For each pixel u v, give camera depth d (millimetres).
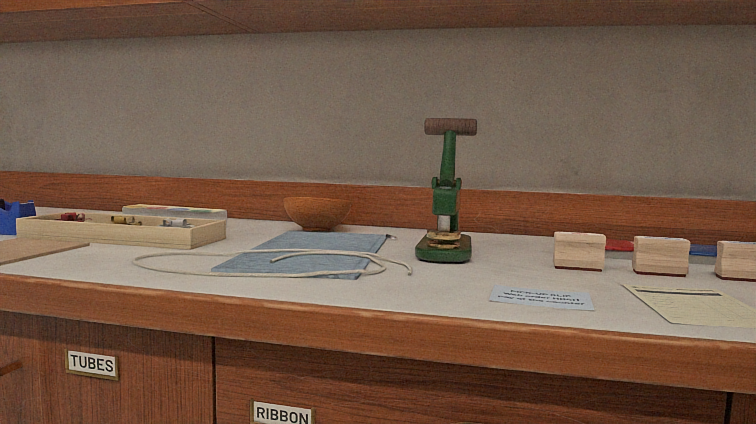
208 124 1158
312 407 551
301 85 1103
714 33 925
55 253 735
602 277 677
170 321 555
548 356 472
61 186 1237
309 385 549
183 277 622
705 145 946
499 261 763
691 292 609
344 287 597
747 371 436
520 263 752
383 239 900
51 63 1234
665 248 689
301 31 1082
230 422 574
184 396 584
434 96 1045
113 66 1197
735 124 932
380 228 1056
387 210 1068
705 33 928
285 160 1127
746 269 668
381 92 1067
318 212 929
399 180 1077
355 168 1095
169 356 583
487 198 1022
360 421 540
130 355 595
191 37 1147
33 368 628
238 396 569
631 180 980
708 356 442
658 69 951
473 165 1041
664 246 688
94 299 574
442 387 517
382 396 532
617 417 483
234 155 1152
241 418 571
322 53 1086
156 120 1186
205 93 1153
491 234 1015
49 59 1234
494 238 968
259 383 562
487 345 483
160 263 692
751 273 667
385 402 532
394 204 1064
